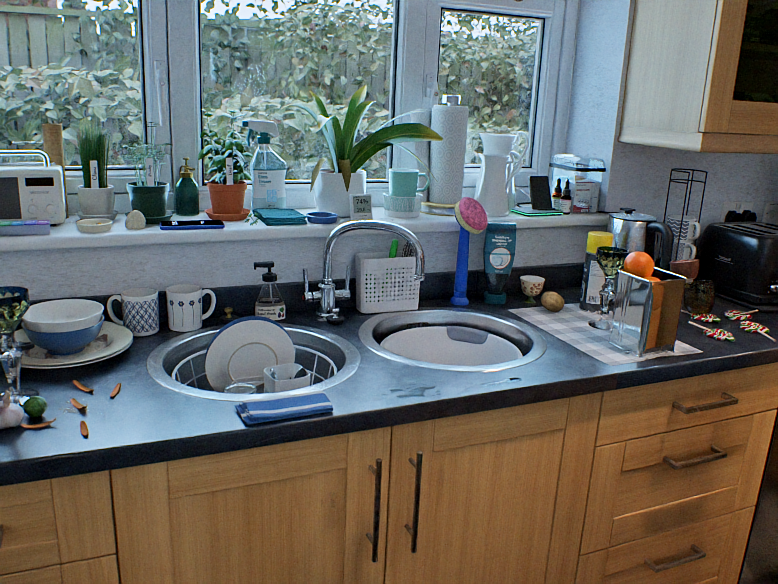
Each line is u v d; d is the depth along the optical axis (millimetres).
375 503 1289
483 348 1796
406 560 1411
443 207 1956
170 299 1590
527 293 1945
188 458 1161
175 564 1211
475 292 2004
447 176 1965
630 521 1657
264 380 1455
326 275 1741
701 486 1737
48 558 1111
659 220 2229
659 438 1616
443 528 1432
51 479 1079
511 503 1489
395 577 1412
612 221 2000
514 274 2038
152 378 1349
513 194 2109
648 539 1704
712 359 1586
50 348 1372
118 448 1089
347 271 1767
